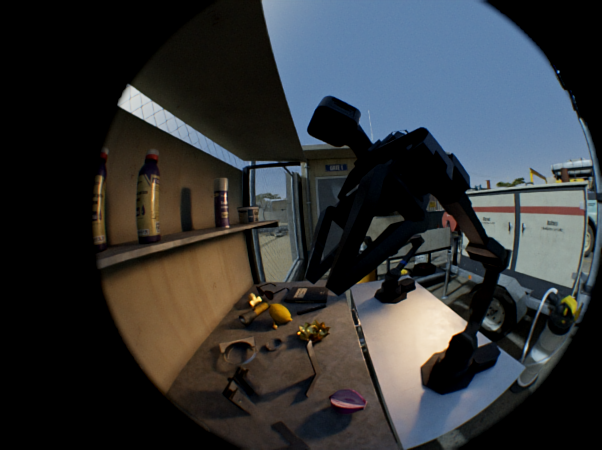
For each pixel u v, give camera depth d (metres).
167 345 0.115
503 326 0.648
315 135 0.164
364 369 0.305
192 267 0.376
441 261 3.176
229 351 0.297
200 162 0.445
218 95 0.252
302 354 0.367
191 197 0.407
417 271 2.408
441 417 0.105
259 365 0.284
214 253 0.537
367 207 0.087
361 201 0.089
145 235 0.109
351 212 0.097
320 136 0.164
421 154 0.093
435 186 0.101
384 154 0.131
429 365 0.337
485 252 0.237
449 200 0.215
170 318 0.188
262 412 0.116
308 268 0.134
